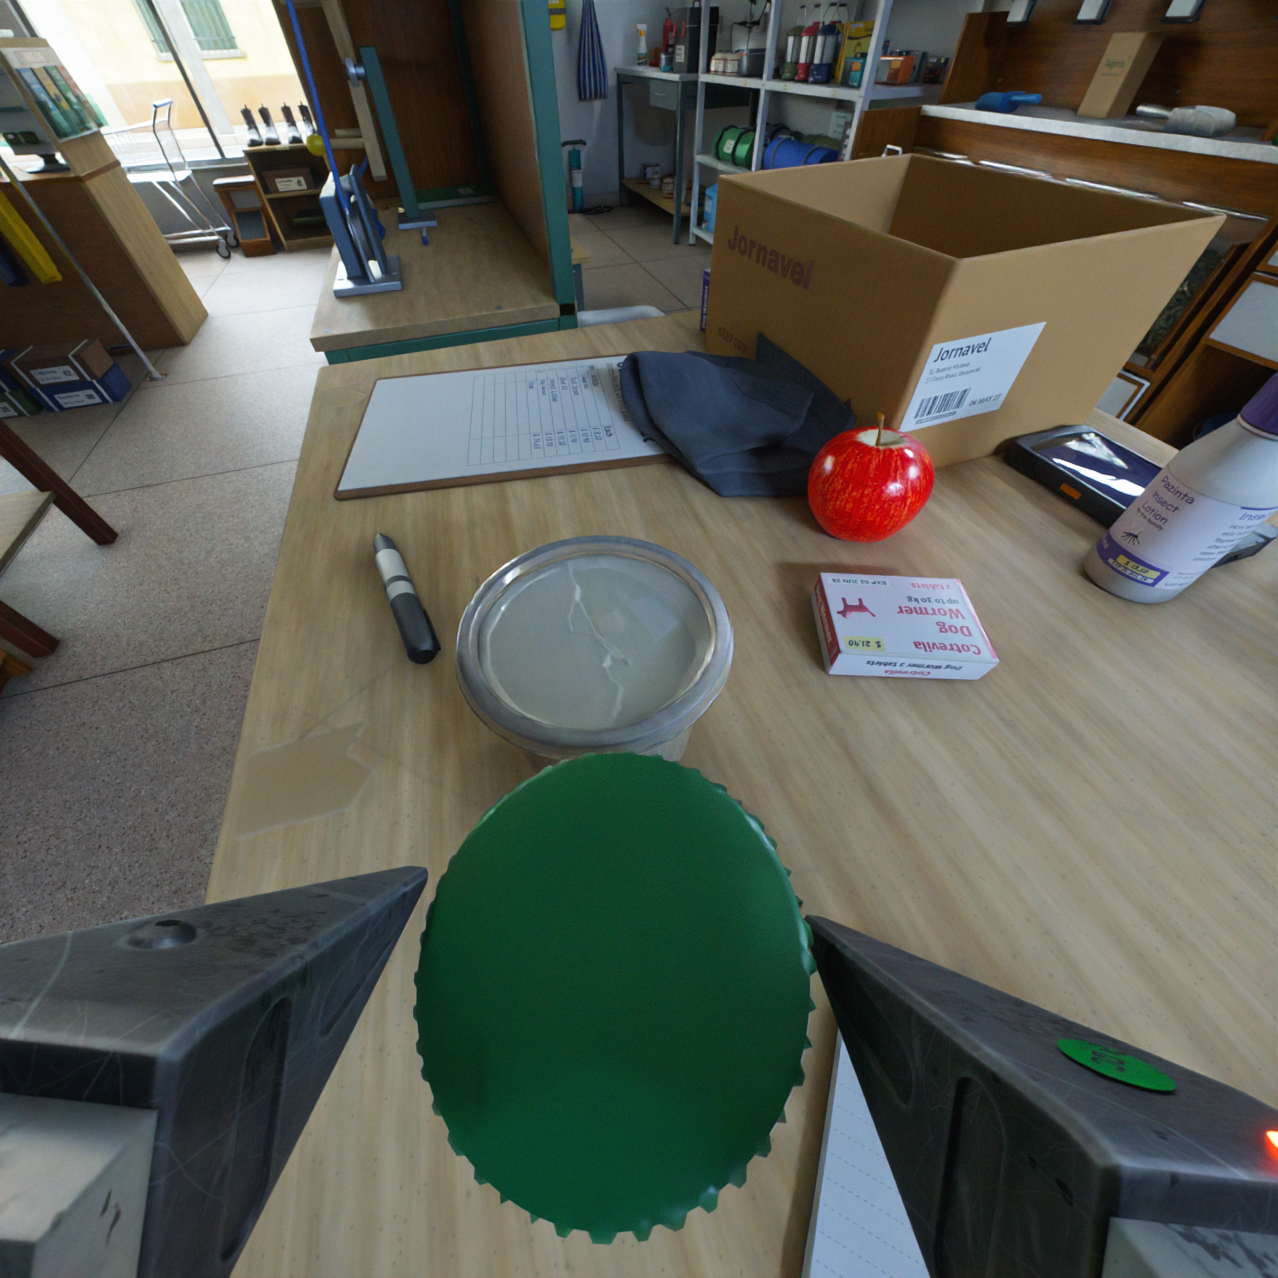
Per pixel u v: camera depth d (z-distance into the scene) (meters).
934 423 0.371
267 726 0.276
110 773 1.196
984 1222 0.051
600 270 3.583
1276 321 1.130
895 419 0.357
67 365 2.313
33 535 1.801
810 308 0.403
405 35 1.116
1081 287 0.328
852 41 2.297
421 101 1.194
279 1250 0.156
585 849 0.092
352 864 0.228
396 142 0.997
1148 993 0.190
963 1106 0.055
